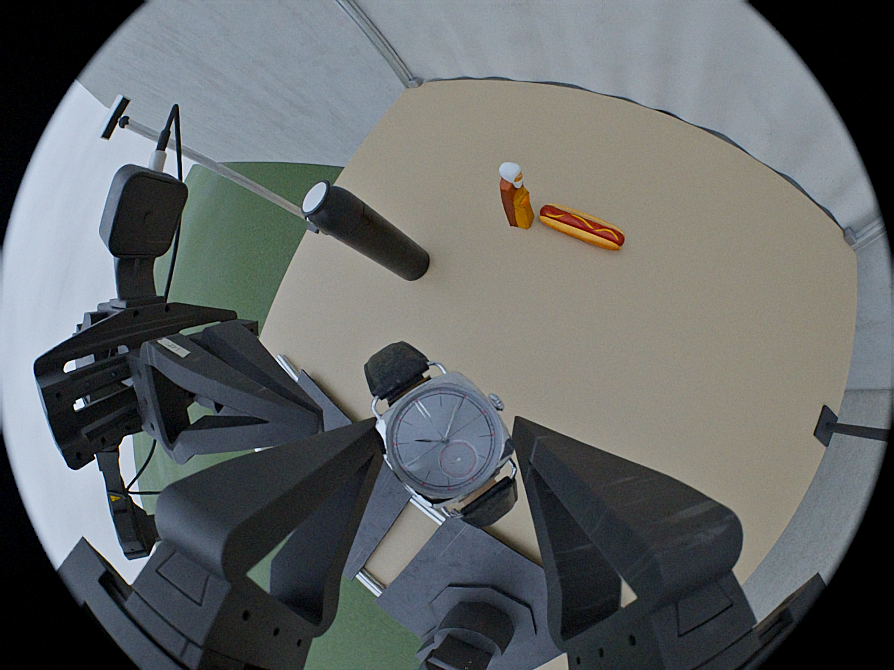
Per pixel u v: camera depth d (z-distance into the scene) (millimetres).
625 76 323
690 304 320
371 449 79
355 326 574
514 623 314
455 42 437
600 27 235
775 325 238
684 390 311
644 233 361
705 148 302
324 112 1167
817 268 179
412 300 522
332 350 595
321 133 1496
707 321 304
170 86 913
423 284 517
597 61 322
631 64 284
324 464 52
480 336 458
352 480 73
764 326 250
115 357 60
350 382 560
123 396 71
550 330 412
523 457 83
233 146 2772
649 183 359
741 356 269
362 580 467
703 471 273
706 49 134
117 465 116
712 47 122
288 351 668
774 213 233
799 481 161
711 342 298
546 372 407
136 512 179
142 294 91
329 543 55
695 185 318
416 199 556
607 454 55
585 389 379
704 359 301
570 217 387
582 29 262
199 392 72
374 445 81
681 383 315
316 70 759
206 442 76
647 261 356
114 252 66
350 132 1346
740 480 235
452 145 541
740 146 273
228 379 79
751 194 258
